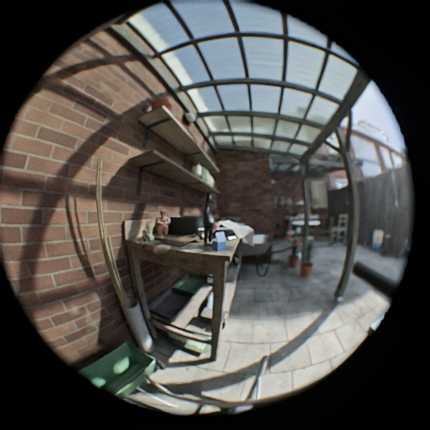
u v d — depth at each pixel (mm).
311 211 3834
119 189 586
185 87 984
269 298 1097
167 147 1001
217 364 369
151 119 670
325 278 1091
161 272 890
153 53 524
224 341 596
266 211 2232
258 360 345
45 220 205
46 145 171
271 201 2208
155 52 488
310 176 3872
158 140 879
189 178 1061
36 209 166
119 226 582
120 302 460
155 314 603
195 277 1229
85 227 390
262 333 611
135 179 697
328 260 1583
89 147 382
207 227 521
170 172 882
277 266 1948
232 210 2444
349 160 641
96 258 422
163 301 784
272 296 1122
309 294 924
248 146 2379
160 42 495
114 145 521
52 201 239
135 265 593
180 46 422
